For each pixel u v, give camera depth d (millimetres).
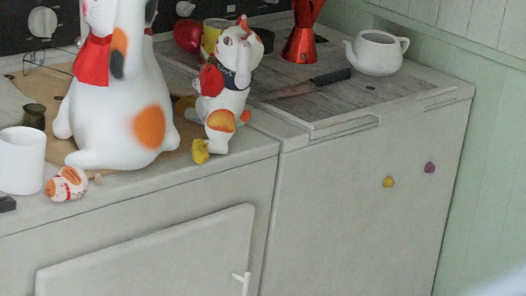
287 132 2533
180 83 2711
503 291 171
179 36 2842
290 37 2902
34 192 2111
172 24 2976
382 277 2978
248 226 2448
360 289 2923
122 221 2222
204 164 2333
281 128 2549
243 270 2489
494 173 3011
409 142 2846
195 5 3021
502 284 174
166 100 2258
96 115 2202
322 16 3285
